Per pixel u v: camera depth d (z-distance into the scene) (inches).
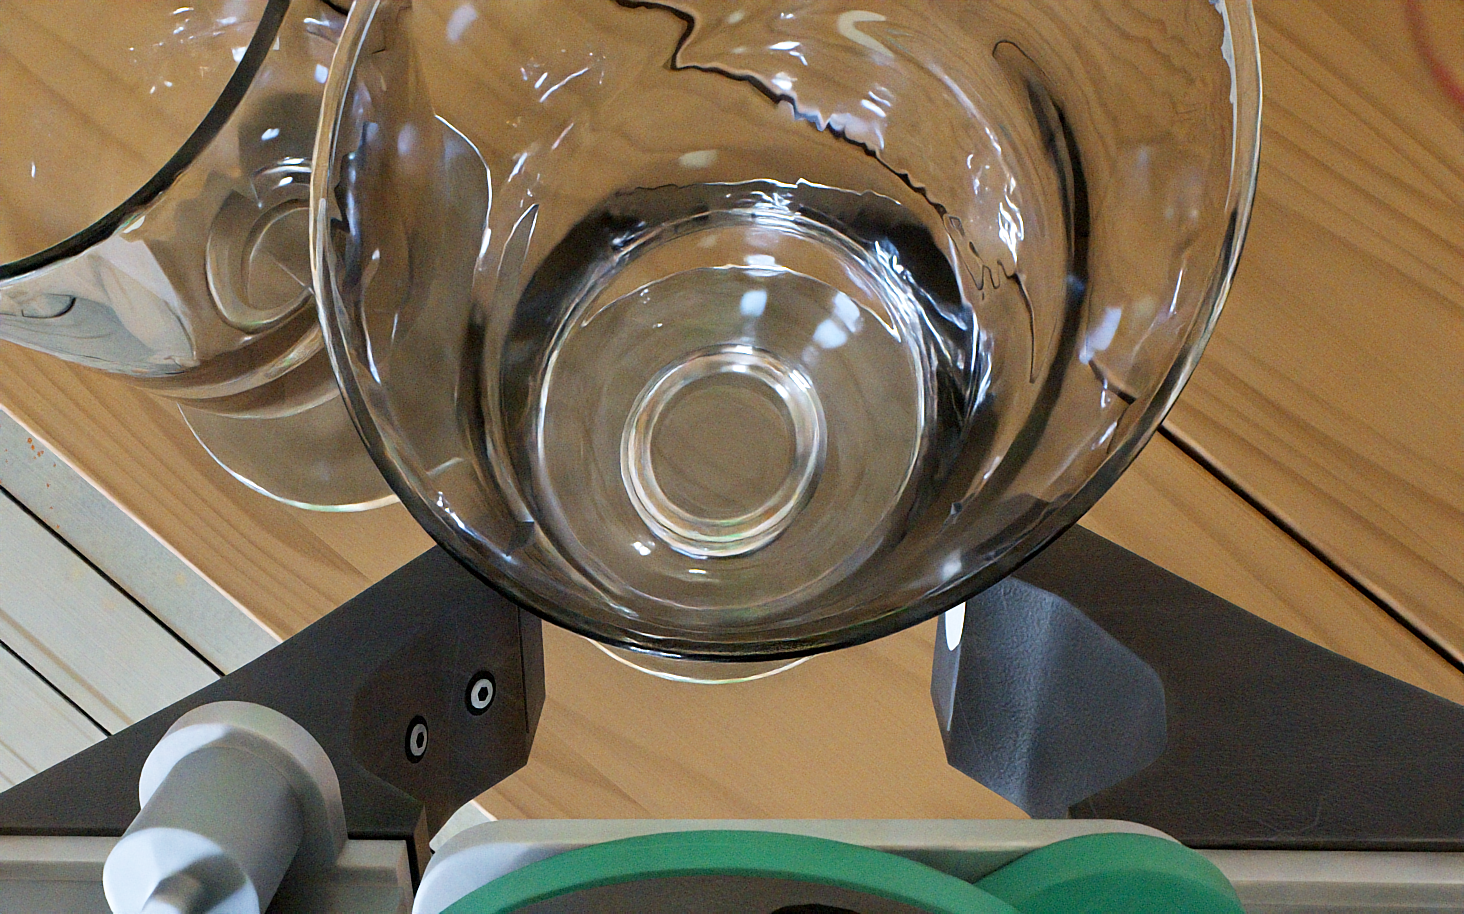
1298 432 9.18
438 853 3.48
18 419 11.02
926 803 10.06
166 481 10.84
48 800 4.74
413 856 4.35
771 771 10.25
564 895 2.92
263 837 3.84
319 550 10.68
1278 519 9.33
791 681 10.11
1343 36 8.77
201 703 5.30
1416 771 3.93
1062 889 2.91
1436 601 9.18
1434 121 8.74
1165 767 4.11
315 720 5.06
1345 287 8.99
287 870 4.27
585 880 2.94
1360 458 9.13
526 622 6.46
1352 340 9.03
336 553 10.65
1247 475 9.28
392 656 5.50
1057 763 5.45
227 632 47.44
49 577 48.45
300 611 10.79
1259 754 4.11
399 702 5.63
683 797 10.41
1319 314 9.04
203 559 10.88
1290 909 3.63
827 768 10.16
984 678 5.80
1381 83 8.76
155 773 4.15
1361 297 8.98
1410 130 8.77
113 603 48.12
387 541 10.56
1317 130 8.88
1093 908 2.92
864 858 2.88
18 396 10.97
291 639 5.75
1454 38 8.65
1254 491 9.30
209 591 47.33
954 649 6.03
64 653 48.80
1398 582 9.20
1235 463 9.29
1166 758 4.15
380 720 5.51
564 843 3.29
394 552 10.56
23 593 48.75
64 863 4.44
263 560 10.78
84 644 48.59
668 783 10.42
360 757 5.25
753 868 2.83
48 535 48.21
